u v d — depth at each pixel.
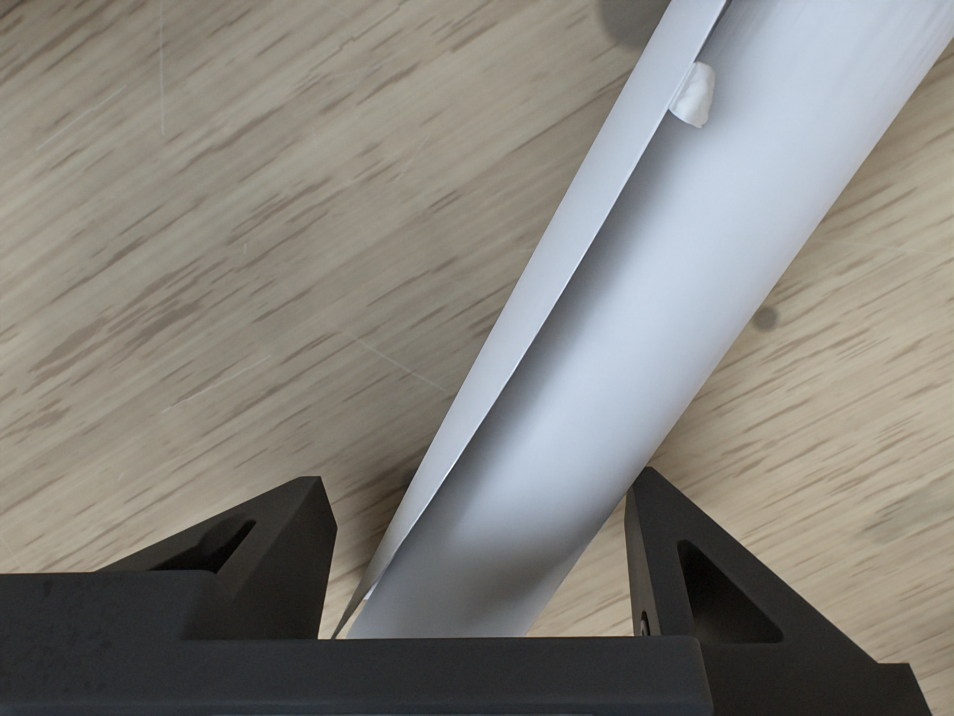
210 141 0.123
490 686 0.074
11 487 0.148
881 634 0.166
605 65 0.119
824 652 0.099
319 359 0.138
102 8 0.115
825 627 0.101
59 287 0.132
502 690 0.073
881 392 0.143
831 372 0.141
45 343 0.136
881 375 0.141
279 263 0.131
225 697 0.075
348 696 0.074
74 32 0.116
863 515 0.154
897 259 0.133
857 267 0.133
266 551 0.104
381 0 0.115
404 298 0.134
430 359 0.139
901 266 0.133
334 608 0.161
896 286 0.135
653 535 0.116
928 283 0.134
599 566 0.158
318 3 0.115
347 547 0.155
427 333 0.137
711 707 0.071
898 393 0.143
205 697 0.075
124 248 0.130
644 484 0.125
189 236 0.129
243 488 0.149
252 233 0.129
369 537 0.154
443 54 0.118
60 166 0.124
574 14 0.117
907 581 0.160
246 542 0.107
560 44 0.118
